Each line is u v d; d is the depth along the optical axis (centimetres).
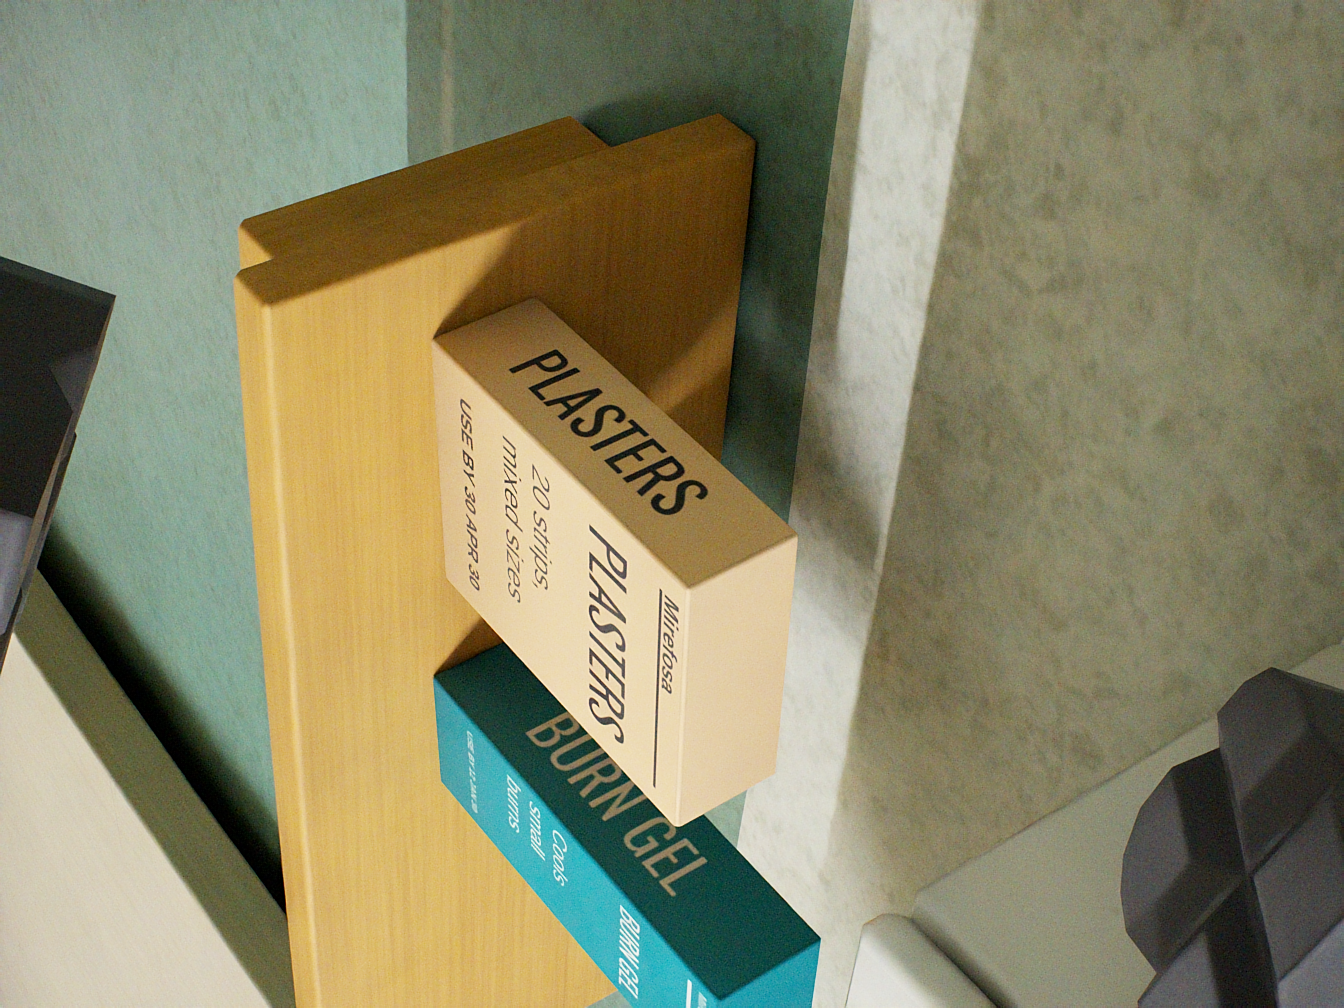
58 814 122.3
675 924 48.3
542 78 56.8
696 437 54.6
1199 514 42.0
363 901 57.8
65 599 121.9
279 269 44.2
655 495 43.1
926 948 32.8
